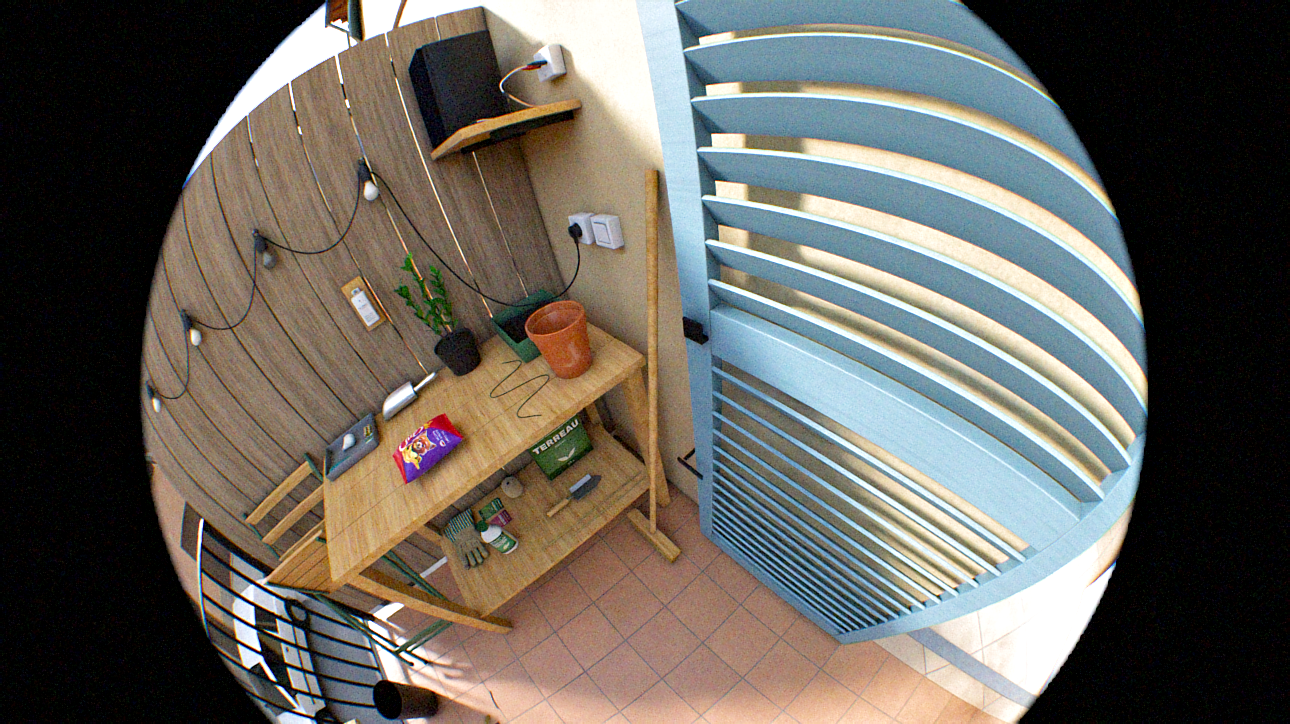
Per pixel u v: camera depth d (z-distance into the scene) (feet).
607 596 3.837
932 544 1.527
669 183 1.311
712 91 1.112
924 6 0.220
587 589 3.933
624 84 1.382
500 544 3.446
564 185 2.436
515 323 3.407
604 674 3.112
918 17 0.276
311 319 1.990
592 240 2.475
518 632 3.561
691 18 0.715
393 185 2.001
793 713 2.412
